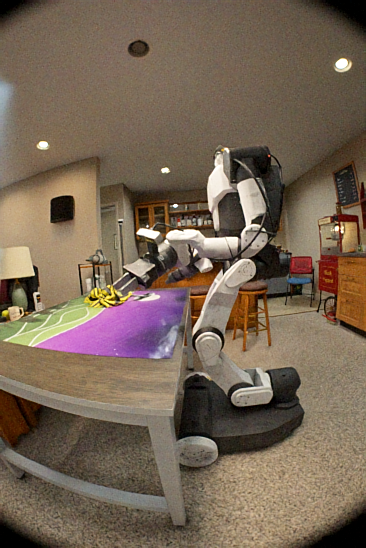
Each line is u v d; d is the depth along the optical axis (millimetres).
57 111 1275
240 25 602
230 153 533
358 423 585
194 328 874
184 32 692
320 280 2343
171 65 990
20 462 390
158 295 1245
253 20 546
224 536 272
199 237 614
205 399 905
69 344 525
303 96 1172
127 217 3637
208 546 241
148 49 831
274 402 790
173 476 298
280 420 677
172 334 595
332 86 934
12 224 2468
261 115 1579
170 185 3786
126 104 1400
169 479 301
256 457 620
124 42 734
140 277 530
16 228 2465
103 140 1946
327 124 1492
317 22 419
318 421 721
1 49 458
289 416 686
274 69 940
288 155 2410
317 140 1867
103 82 1077
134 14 529
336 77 820
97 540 243
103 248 5451
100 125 1651
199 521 348
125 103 1384
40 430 763
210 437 662
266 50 772
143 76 1083
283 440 678
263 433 635
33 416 797
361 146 1517
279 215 691
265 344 1803
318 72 841
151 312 862
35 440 679
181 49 839
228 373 809
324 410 782
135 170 2927
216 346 755
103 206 3457
